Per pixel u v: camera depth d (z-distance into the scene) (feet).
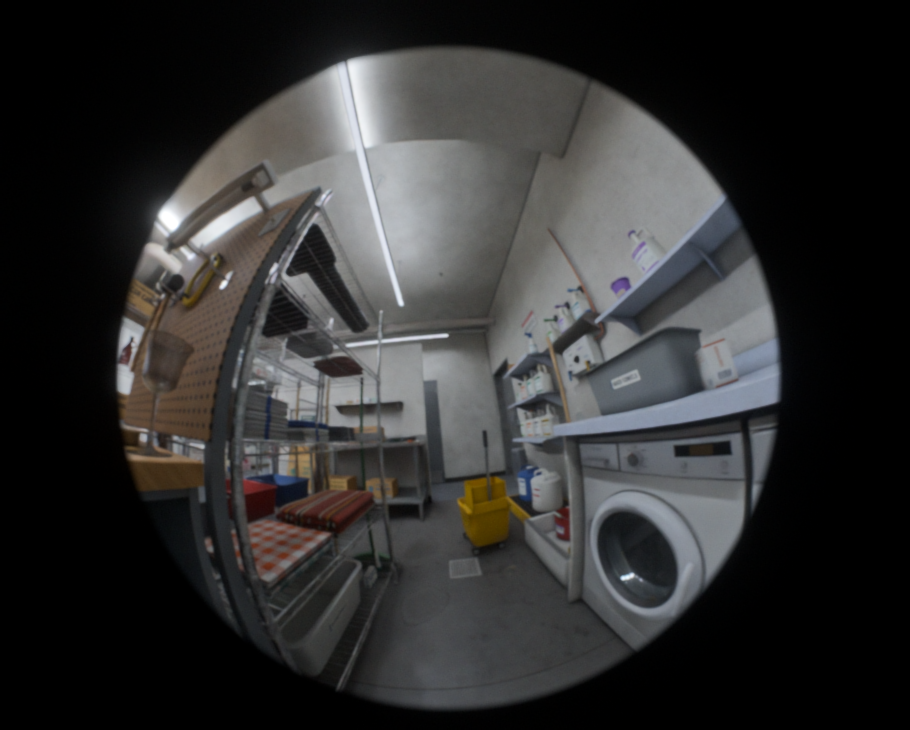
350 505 2.221
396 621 1.601
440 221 6.208
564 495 5.084
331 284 2.677
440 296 10.734
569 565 1.980
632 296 2.087
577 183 2.849
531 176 4.344
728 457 0.454
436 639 1.294
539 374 5.478
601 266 3.146
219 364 0.655
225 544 0.421
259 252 0.932
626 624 0.655
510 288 8.494
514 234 6.873
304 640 0.505
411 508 7.052
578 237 3.556
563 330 4.351
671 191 1.064
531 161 3.818
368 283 8.947
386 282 9.110
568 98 1.293
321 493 2.626
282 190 3.480
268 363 2.263
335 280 2.704
